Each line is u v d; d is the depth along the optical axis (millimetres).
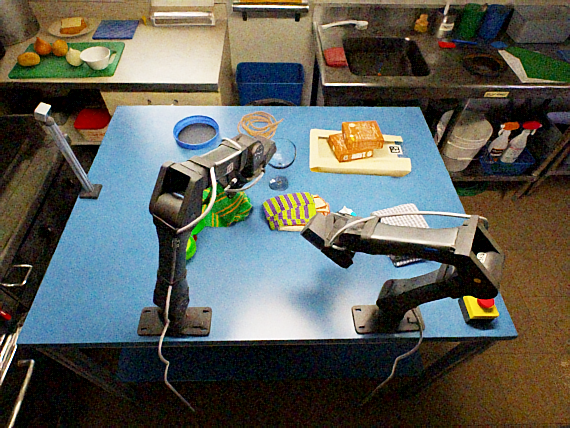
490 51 1882
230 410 1603
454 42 1934
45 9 1936
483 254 651
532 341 1824
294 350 1544
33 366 1125
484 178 2203
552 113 2367
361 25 1975
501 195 2436
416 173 1312
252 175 913
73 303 976
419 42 1925
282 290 1013
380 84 1642
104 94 1674
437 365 1303
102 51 1644
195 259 1069
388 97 1706
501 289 2001
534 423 1597
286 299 997
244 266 1058
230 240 1113
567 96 1724
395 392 1663
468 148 2035
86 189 1196
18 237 1094
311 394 1650
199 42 1833
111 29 1883
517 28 1916
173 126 1446
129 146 1367
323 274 1047
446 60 1815
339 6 1949
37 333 924
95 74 1608
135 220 1153
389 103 2508
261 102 2081
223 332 936
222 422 1573
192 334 921
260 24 2061
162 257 772
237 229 1140
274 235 1129
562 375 1726
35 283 1225
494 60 1810
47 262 1291
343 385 1677
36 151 1344
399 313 860
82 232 1119
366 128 1307
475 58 1829
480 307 937
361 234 734
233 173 951
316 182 1273
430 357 1764
